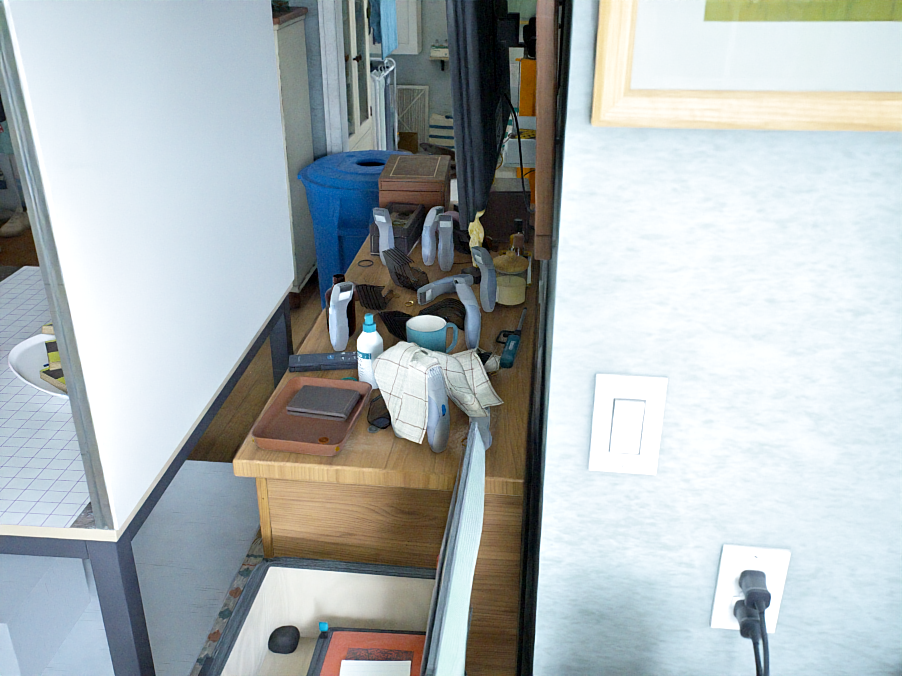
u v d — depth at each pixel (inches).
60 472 59.31
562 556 38.81
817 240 31.37
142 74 54.22
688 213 31.46
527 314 79.35
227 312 71.09
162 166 57.60
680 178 30.95
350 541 61.04
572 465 36.68
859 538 36.62
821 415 34.36
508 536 59.30
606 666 41.31
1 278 90.20
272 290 83.13
